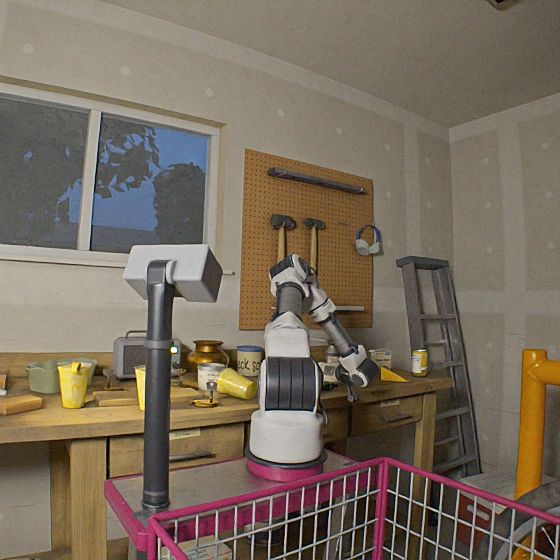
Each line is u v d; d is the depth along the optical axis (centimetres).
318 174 225.2
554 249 227.4
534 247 238.0
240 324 196.7
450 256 285.8
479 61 205.2
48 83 160.5
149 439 68.1
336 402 140.9
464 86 232.9
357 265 235.9
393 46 200.3
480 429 258.1
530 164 241.8
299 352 91.3
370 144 250.6
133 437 111.4
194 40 194.7
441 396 274.4
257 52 212.8
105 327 168.2
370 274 240.8
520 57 196.8
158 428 68.2
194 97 193.3
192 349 186.6
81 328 163.4
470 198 278.3
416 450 172.5
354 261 234.9
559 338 221.3
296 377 83.8
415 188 270.0
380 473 83.0
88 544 102.7
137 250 75.8
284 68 221.0
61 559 139.9
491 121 265.5
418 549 168.6
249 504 70.3
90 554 102.7
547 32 174.3
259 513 69.7
